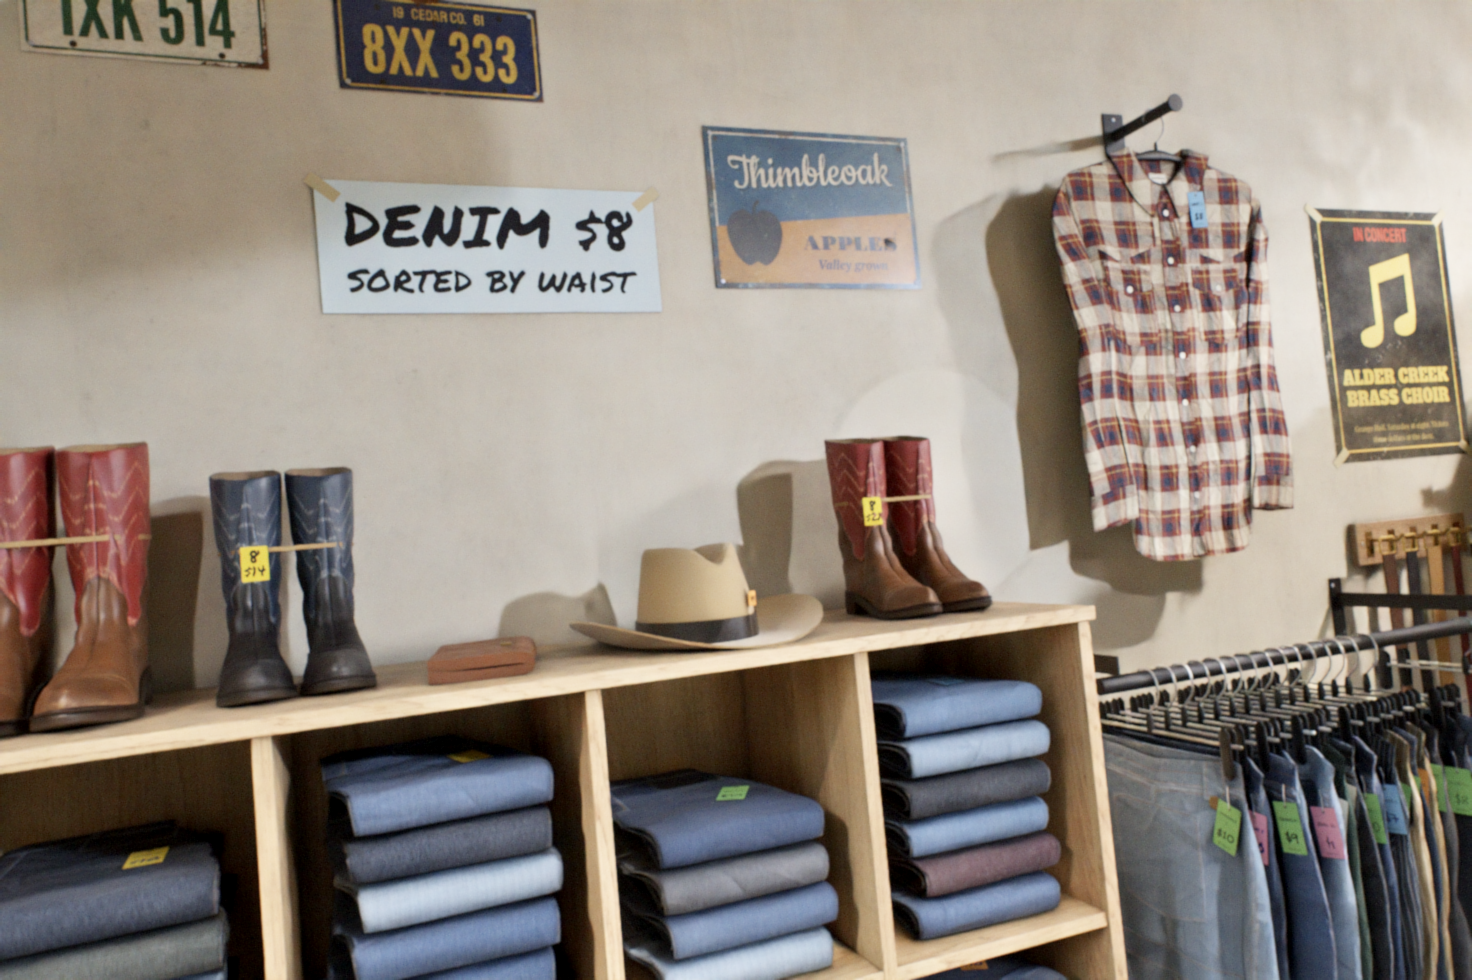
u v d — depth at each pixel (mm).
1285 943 1429
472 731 1540
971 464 1898
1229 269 2007
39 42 1412
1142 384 1913
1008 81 1992
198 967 1066
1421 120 2405
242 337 1476
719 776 1532
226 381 1464
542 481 1613
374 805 1136
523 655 1221
